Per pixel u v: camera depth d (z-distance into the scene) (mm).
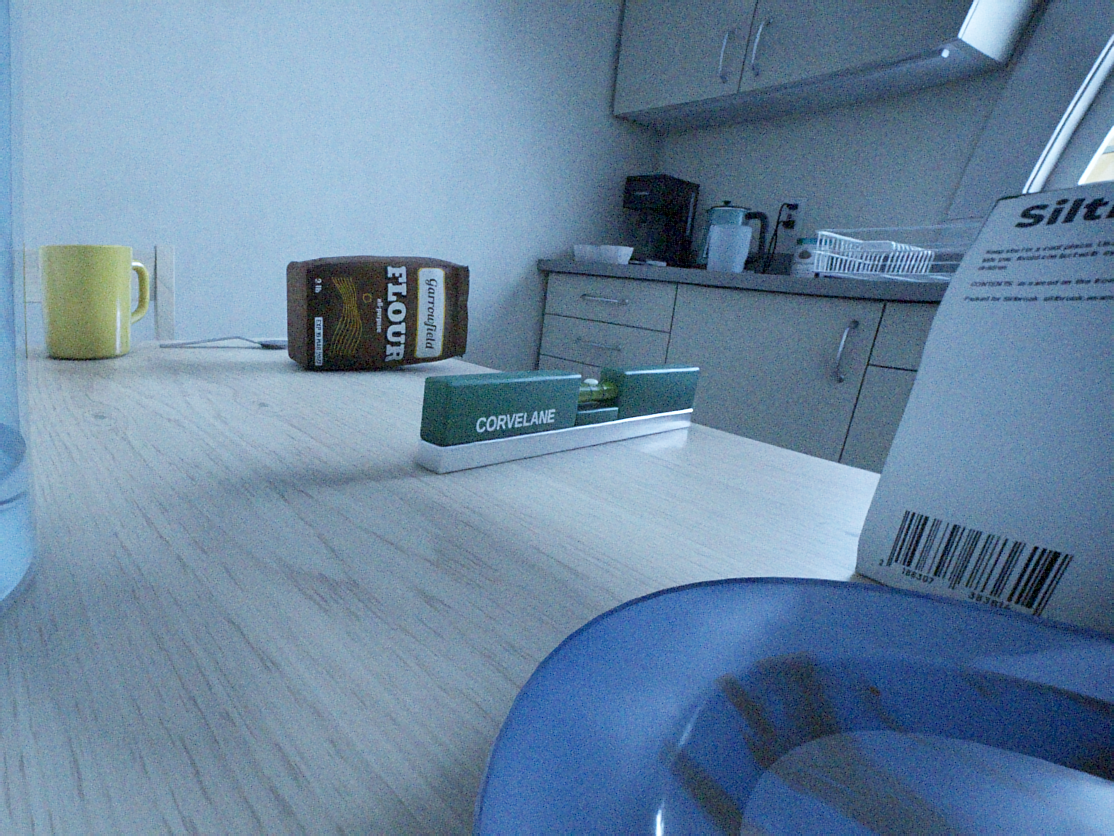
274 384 441
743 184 1962
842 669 118
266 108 1488
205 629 146
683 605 132
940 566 166
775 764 101
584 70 1940
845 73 1462
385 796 100
